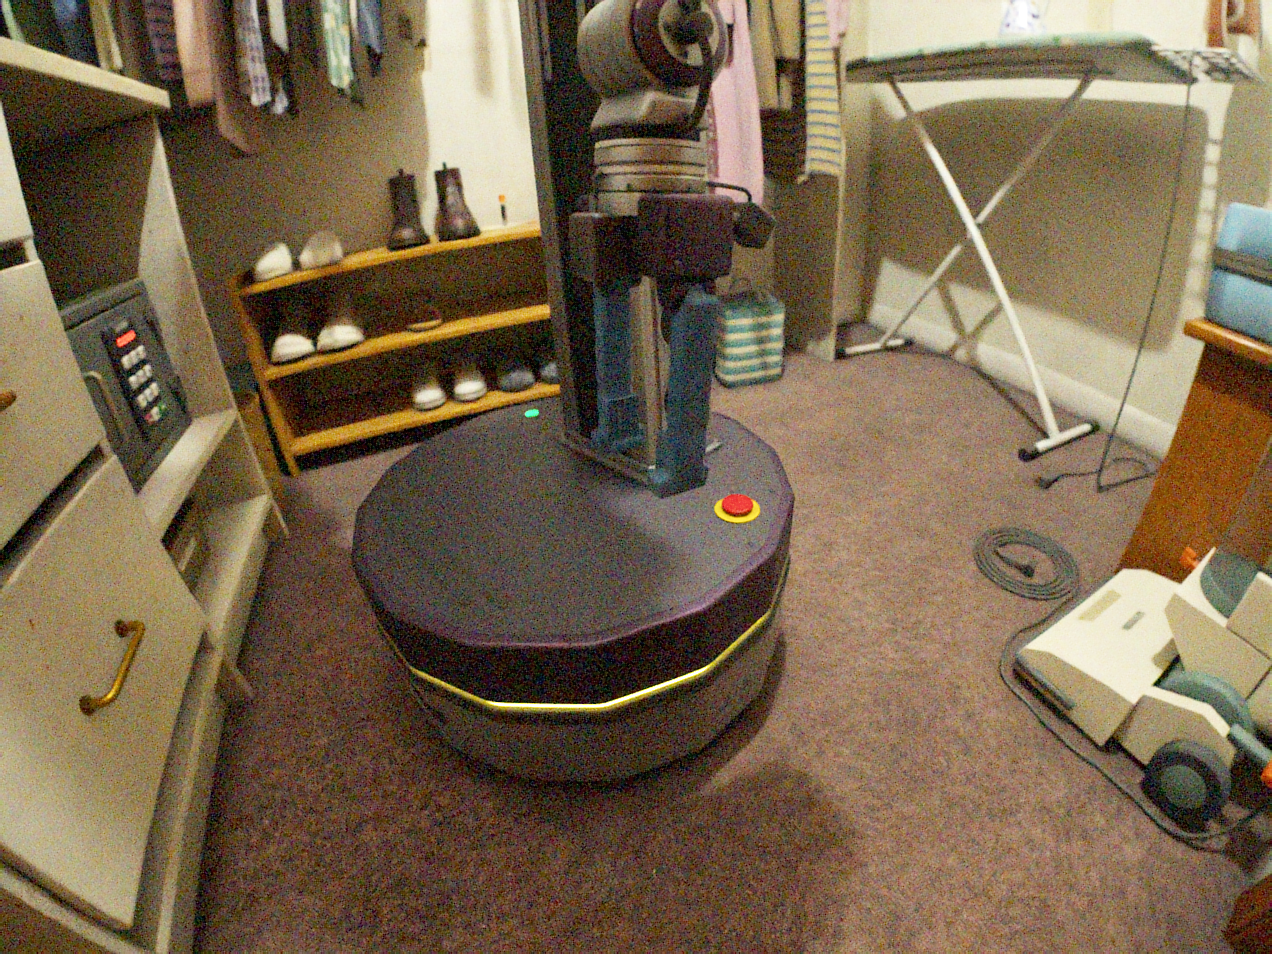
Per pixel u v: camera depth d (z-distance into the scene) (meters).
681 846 0.507
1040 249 1.263
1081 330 1.215
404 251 1.113
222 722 0.631
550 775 0.544
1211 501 0.580
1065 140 1.077
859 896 0.437
